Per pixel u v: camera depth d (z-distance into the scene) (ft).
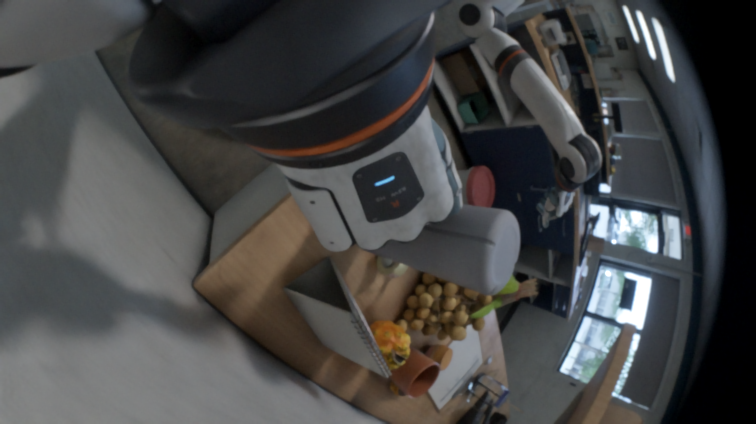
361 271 1.307
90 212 0.558
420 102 0.164
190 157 3.395
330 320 0.947
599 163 0.720
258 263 1.083
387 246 0.846
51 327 0.207
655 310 2.647
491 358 2.282
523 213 4.980
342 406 1.300
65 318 0.254
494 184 5.075
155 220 1.146
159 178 1.937
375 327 1.255
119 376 0.292
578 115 3.241
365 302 1.349
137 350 0.398
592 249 4.420
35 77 0.382
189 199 2.774
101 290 0.416
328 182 0.314
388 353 1.099
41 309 0.204
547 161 3.595
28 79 0.326
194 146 3.394
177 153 3.301
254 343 1.116
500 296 1.268
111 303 0.424
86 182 0.619
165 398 0.357
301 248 1.155
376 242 0.447
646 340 2.478
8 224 0.189
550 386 4.839
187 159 3.381
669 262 2.645
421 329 1.476
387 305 1.420
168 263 0.936
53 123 0.498
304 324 1.217
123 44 2.495
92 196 0.620
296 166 0.201
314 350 1.265
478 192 4.990
